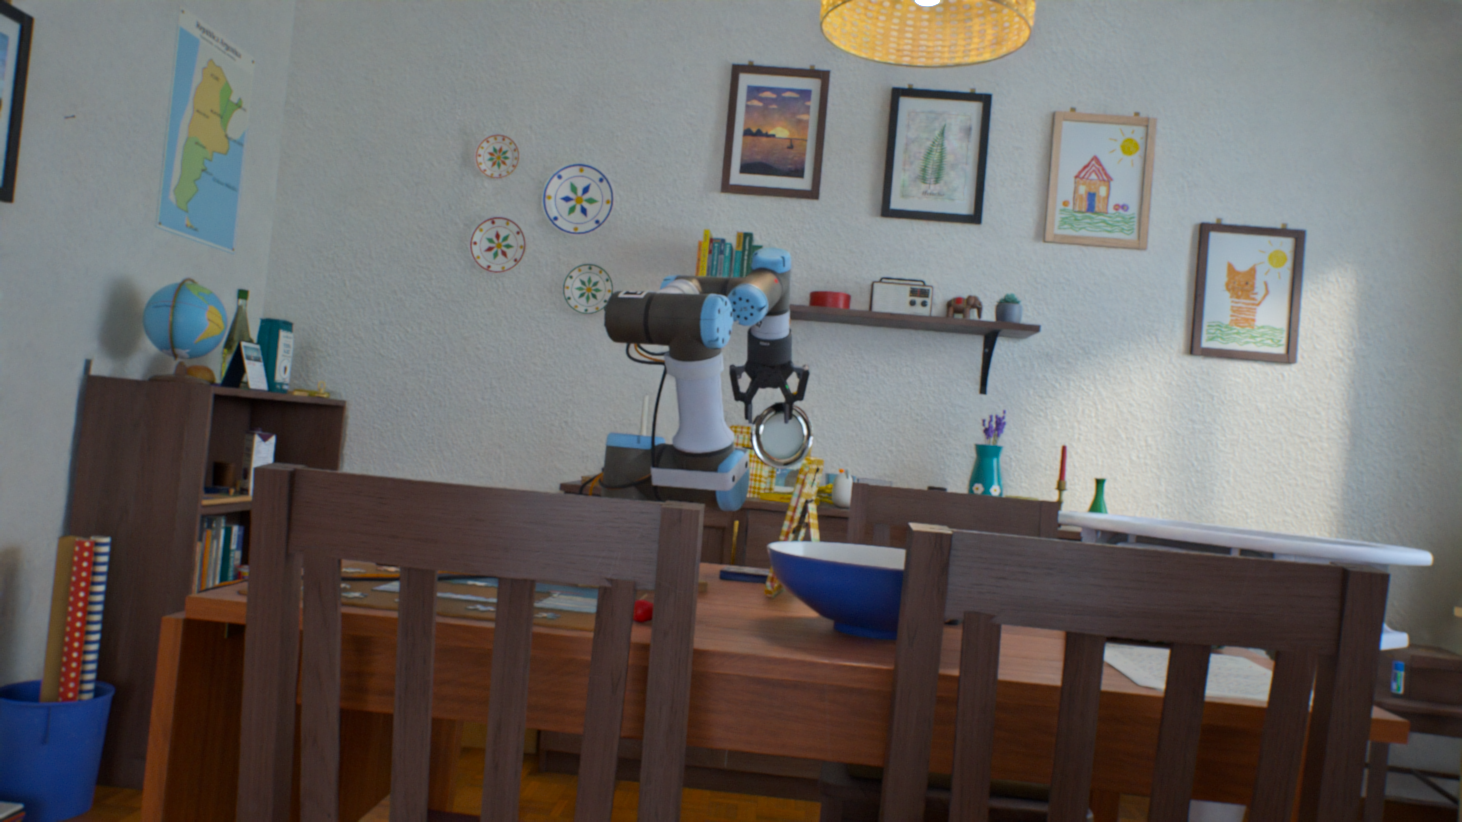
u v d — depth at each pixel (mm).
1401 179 3575
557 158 3745
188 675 1275
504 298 3736
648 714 999
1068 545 977
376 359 3755
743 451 1700
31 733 2510
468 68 3776
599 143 3738
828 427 3653
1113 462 3593
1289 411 3566
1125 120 3613
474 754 3343
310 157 3797
